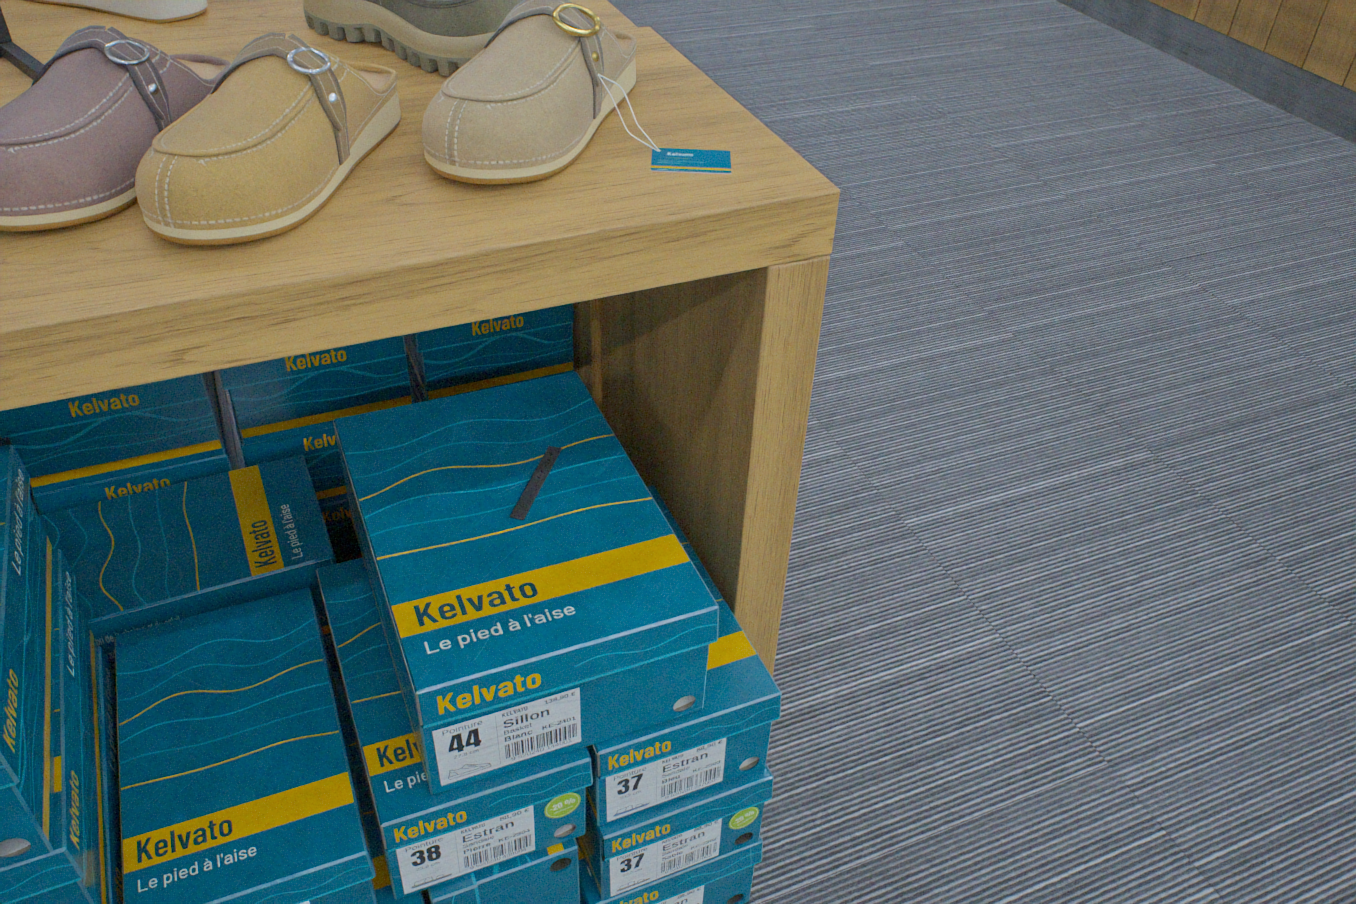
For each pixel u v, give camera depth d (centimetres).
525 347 133.1
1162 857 129.9
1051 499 179.2
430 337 126.5
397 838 89.8
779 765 137.8
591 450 104.8
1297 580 166.8
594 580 91.5
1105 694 148.5
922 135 291.4
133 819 89.1
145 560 111.6
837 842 129.8
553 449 104.3
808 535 170.4
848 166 274.8
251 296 69.3
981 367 208.0
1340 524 177.1
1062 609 160.3
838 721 143.3
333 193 78.5
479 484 100.3
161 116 78.1
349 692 98.2
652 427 120.3
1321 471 187.5
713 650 104.2
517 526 96.2
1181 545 171.9
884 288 229.3
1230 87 327.6
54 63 76.7
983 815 133.4
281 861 86.8
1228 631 158.2
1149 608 161.1
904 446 188.5
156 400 116.6
